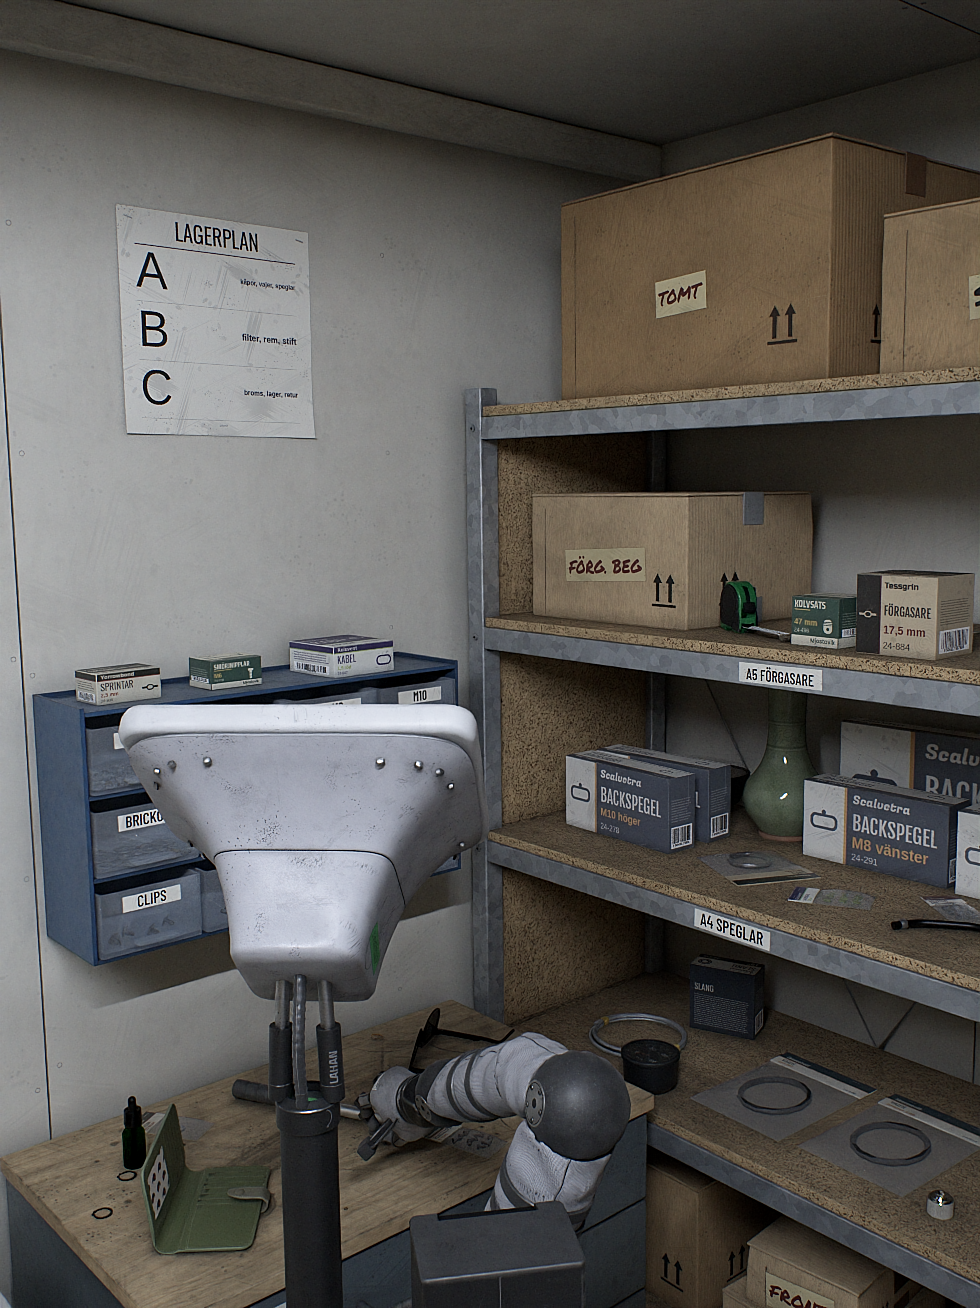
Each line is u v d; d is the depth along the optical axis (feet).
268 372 6.106
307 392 6.258
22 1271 5.516
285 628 6.308
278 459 6.195
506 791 7.149
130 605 5.763
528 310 7.159
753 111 6.888
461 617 7.044
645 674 7.821
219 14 5.375
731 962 7.189
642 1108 5.986
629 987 7.813
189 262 5.786
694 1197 6.427
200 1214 5.044
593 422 6.096
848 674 5.154
